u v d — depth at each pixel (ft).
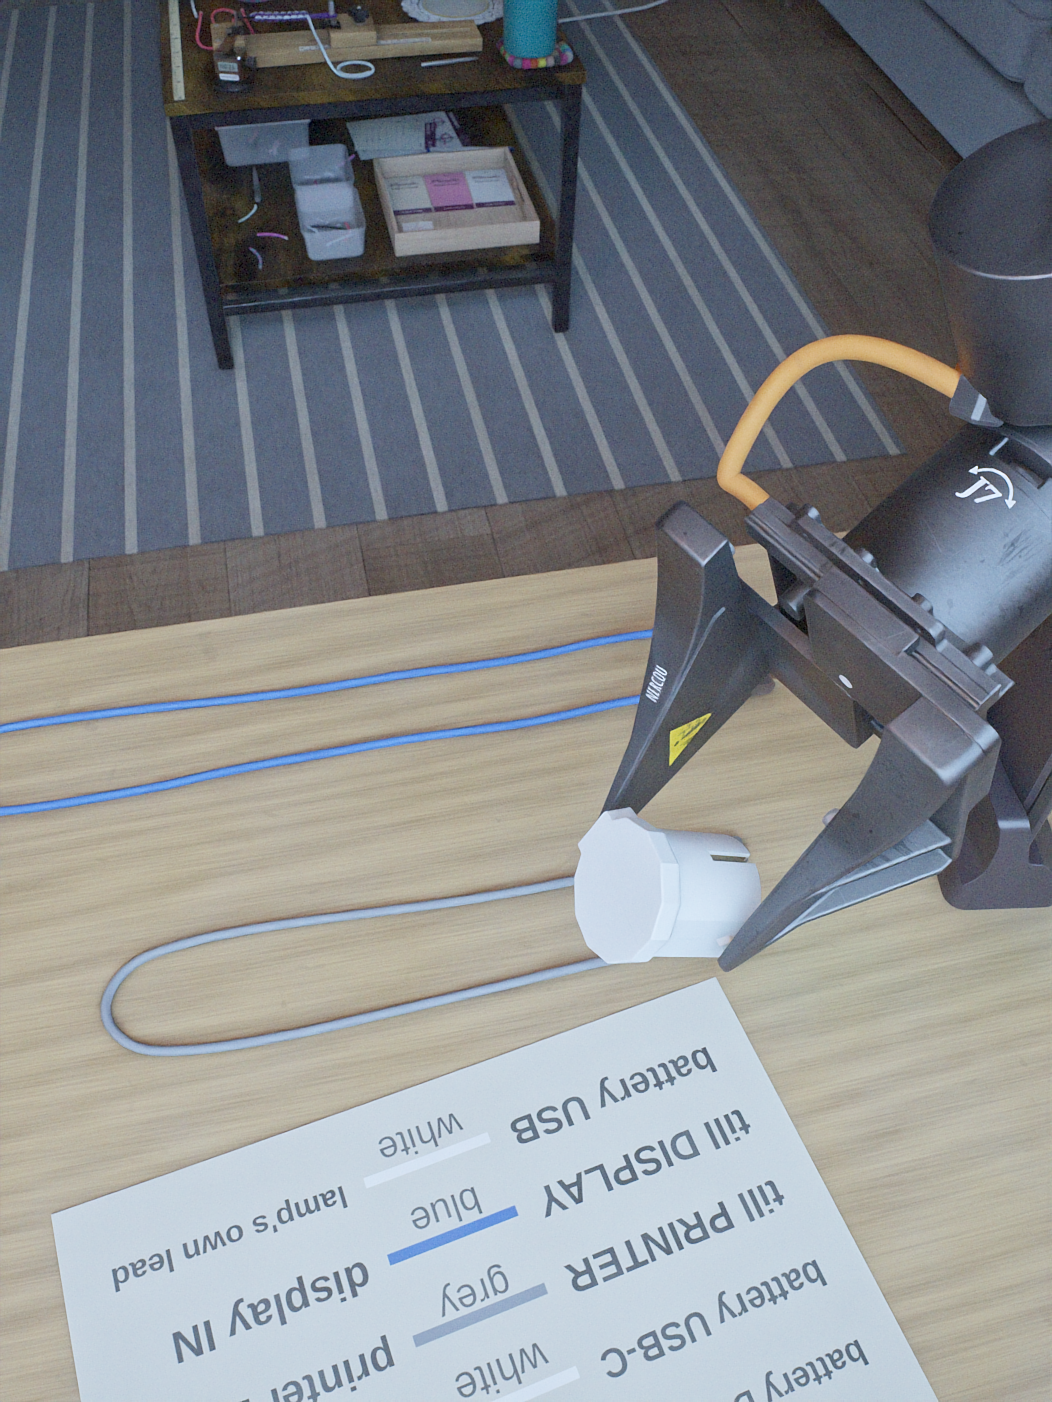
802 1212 1.445
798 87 8.893
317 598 5.481
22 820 1.769
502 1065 1.553
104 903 1.687
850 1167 1.483
